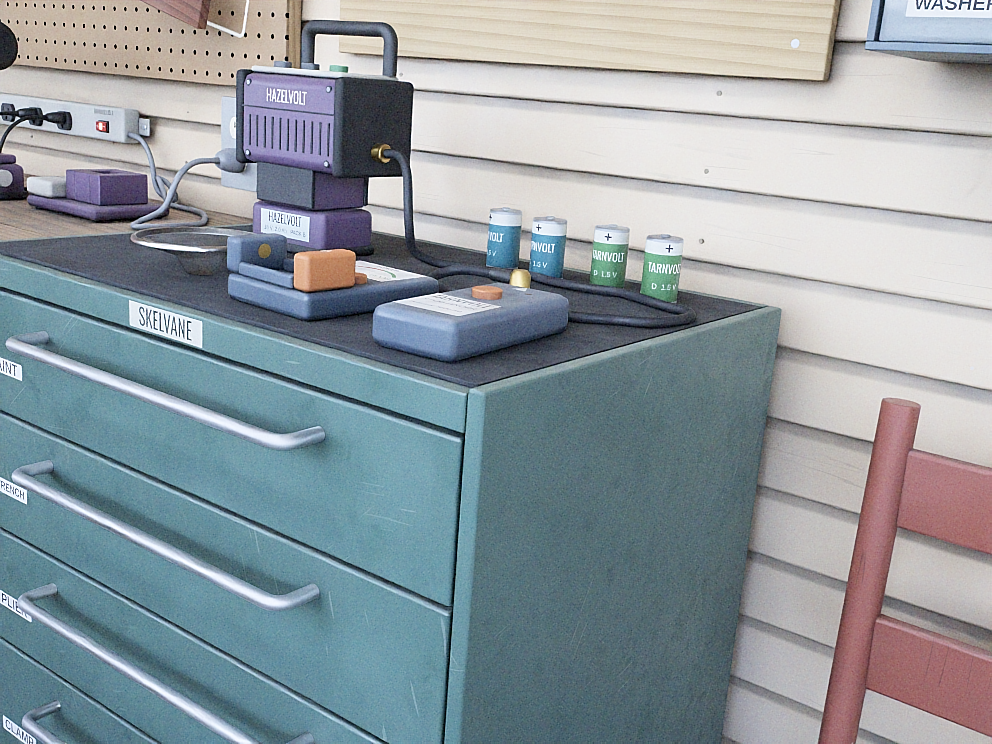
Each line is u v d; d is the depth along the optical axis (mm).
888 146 941
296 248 1063
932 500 837
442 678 705
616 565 828
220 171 1484
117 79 1599
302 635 786
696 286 1073
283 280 793
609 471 787
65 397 932
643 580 872
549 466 719
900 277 948
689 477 900
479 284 987
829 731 897
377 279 852
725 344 901
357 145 1005
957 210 909
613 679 867
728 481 969
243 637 831
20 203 1425
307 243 1055
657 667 931
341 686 769
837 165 968
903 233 945
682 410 862
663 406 834
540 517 724
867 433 987
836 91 957
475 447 654
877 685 881
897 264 949
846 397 997
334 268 792
